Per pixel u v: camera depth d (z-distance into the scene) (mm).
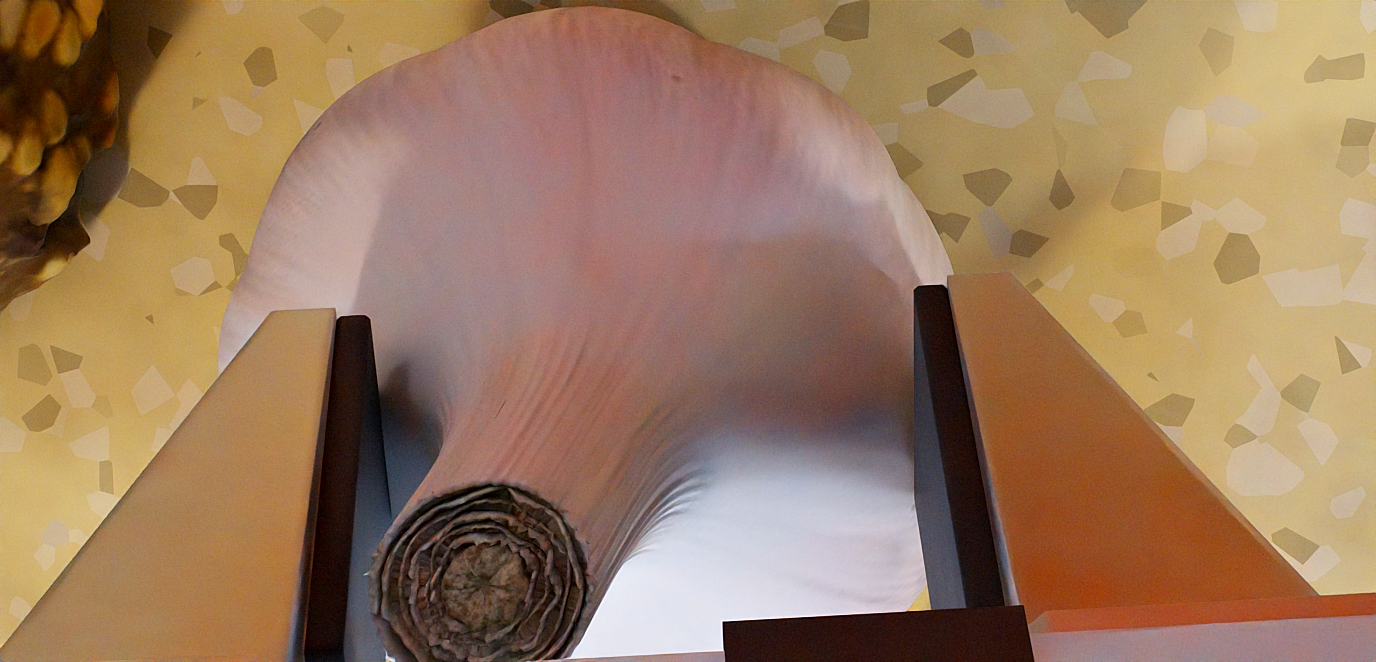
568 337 186
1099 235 234
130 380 253
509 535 170
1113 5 229
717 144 196
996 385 182
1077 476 173
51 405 255
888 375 199
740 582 199
